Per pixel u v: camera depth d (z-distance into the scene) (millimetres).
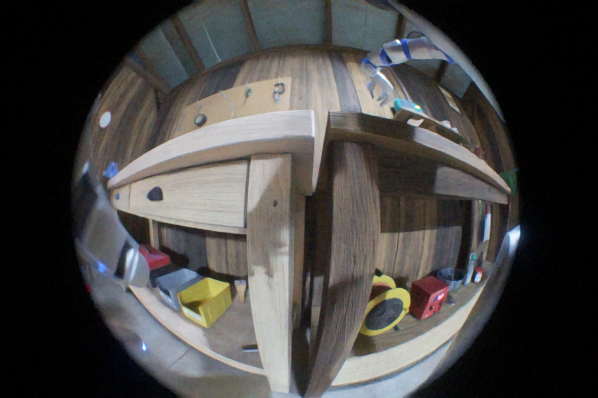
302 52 891
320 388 140
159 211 257
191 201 243
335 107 807
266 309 201
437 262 638
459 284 324
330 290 174
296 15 473
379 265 708
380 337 323
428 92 712
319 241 676
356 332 160
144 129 941
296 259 662
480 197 144
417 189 182
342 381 150
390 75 772
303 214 674
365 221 176
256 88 864
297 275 656
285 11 408
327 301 173
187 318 335
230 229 243
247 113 848
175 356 165
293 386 204
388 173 190
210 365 228
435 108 697
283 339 192
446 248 633
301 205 678
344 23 506
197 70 1022
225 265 812
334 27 599
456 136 535
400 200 718
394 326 349
